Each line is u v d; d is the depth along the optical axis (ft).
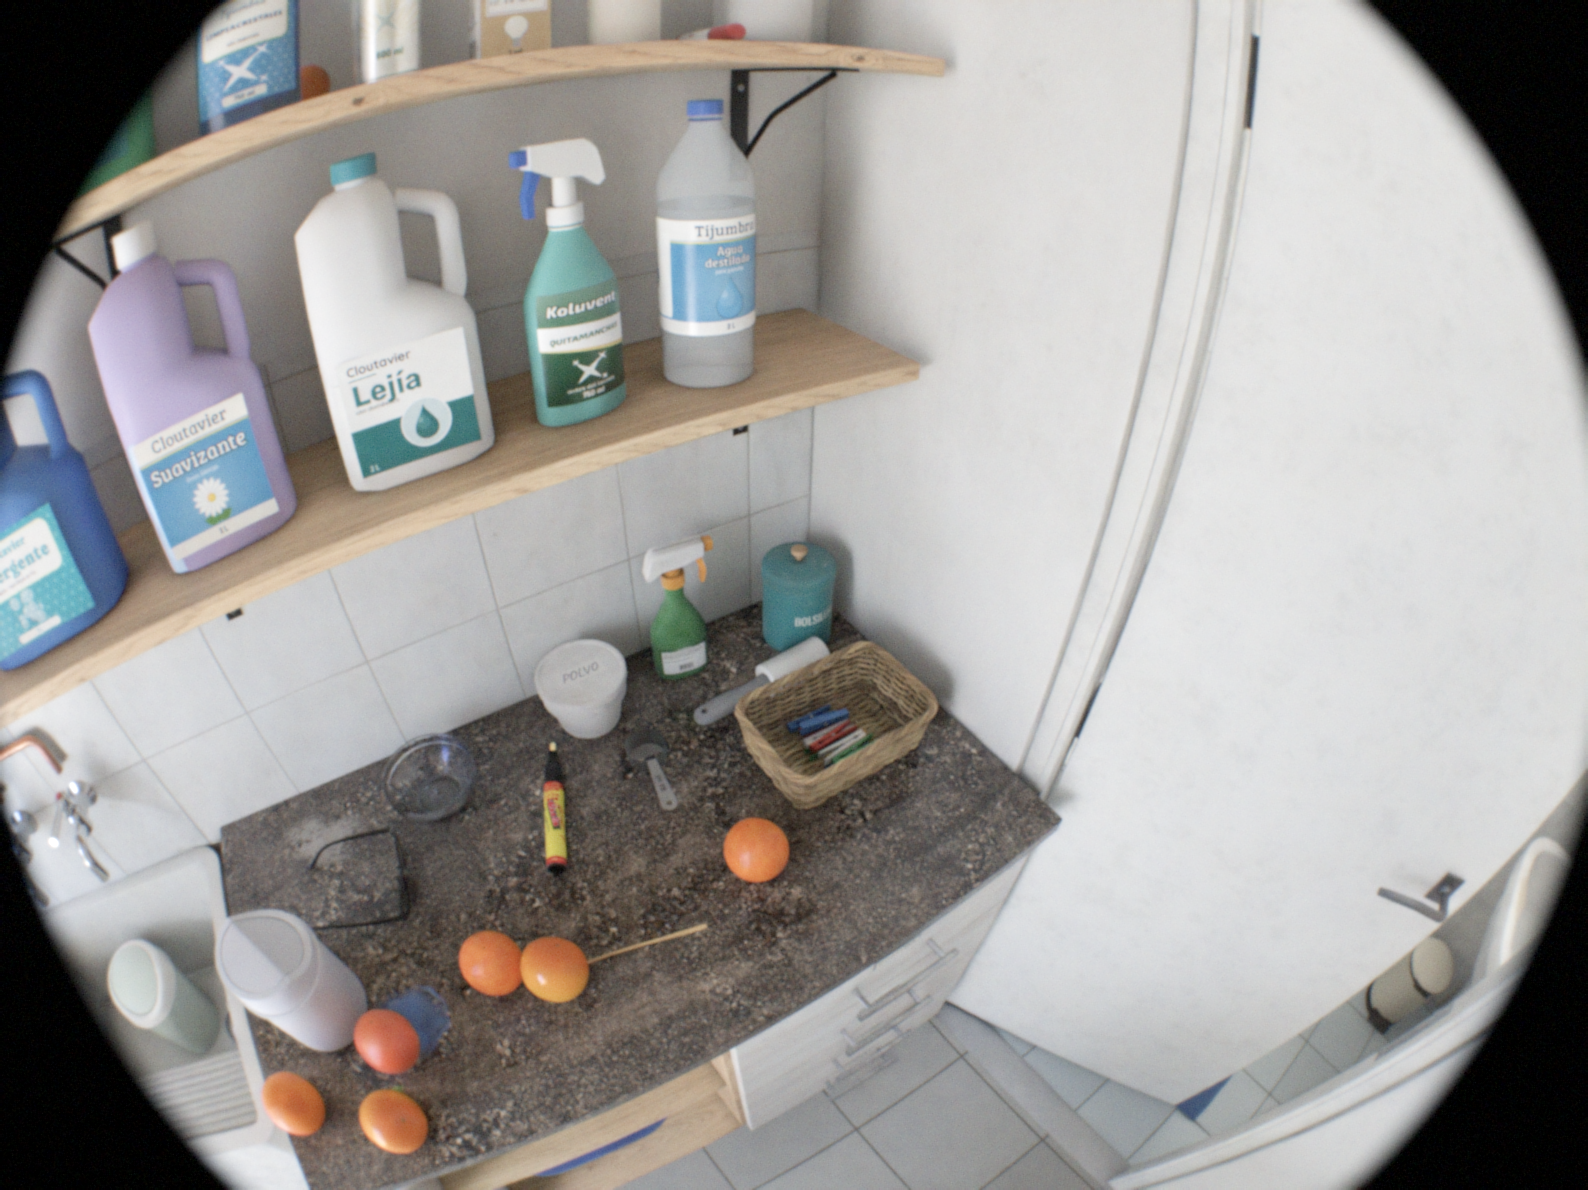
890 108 2.372
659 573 3.249
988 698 3.233
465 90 1.437
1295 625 2.123
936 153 2.305
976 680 3.264
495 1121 1.902
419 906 2.554
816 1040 3.127
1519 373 1.204
